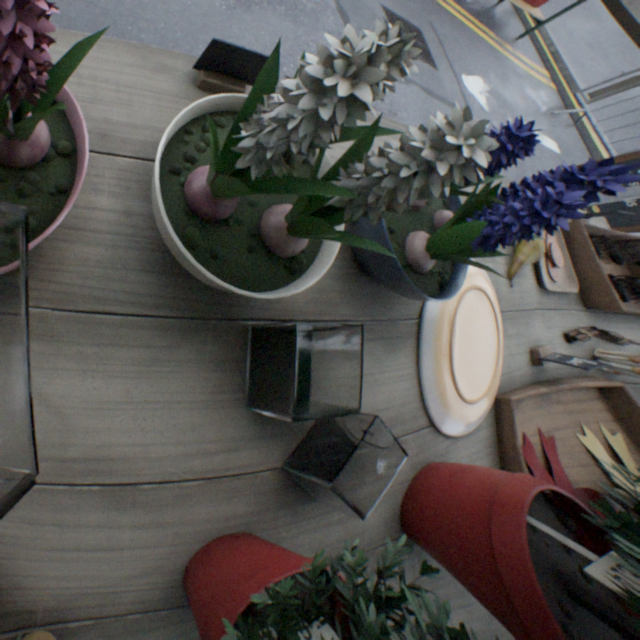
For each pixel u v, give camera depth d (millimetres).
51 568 250
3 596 230
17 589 235
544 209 205
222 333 352
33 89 194
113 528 277
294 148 186
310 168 347
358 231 384
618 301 588
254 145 205
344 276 409
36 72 190
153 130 389
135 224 357
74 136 292
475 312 443
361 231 374
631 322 659
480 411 407
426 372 401
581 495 436
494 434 431
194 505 300
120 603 253
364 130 251
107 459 294
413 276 351
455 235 285
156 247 357
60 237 335
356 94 144
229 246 298
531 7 2956
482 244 266
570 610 249
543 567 256
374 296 415
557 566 260
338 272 408
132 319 333
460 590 345
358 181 208
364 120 155
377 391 384
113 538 273
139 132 384
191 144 314
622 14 3132
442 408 391
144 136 385
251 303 368
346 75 144
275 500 320
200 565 261
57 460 283
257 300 371
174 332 340
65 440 290
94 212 349
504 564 243
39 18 153
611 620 243
